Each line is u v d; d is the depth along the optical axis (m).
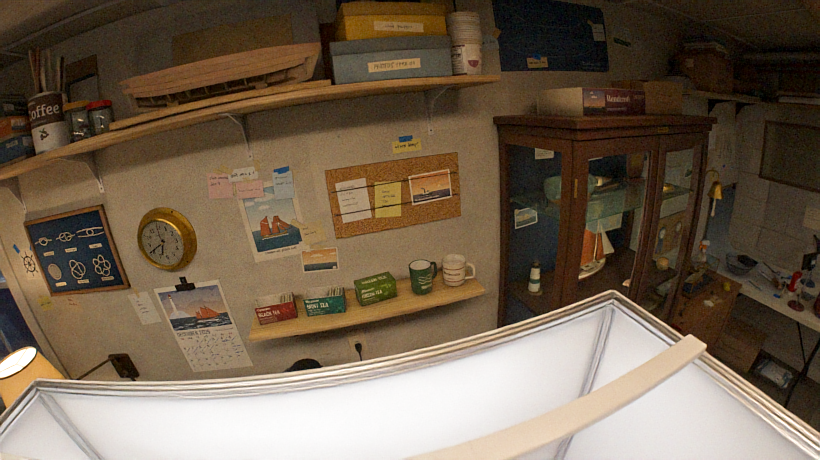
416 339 1.290
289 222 1.033
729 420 0.251
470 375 0.494
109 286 0.908
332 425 0.471
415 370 0.440
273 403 0.435
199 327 1.047
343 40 0.717
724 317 1.404
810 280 1.116
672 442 0.344
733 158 1.651
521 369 0.519
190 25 0.764
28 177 0.730
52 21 0.522
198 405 0.411
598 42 1.122
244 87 0.702
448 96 1.045
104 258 0.882
